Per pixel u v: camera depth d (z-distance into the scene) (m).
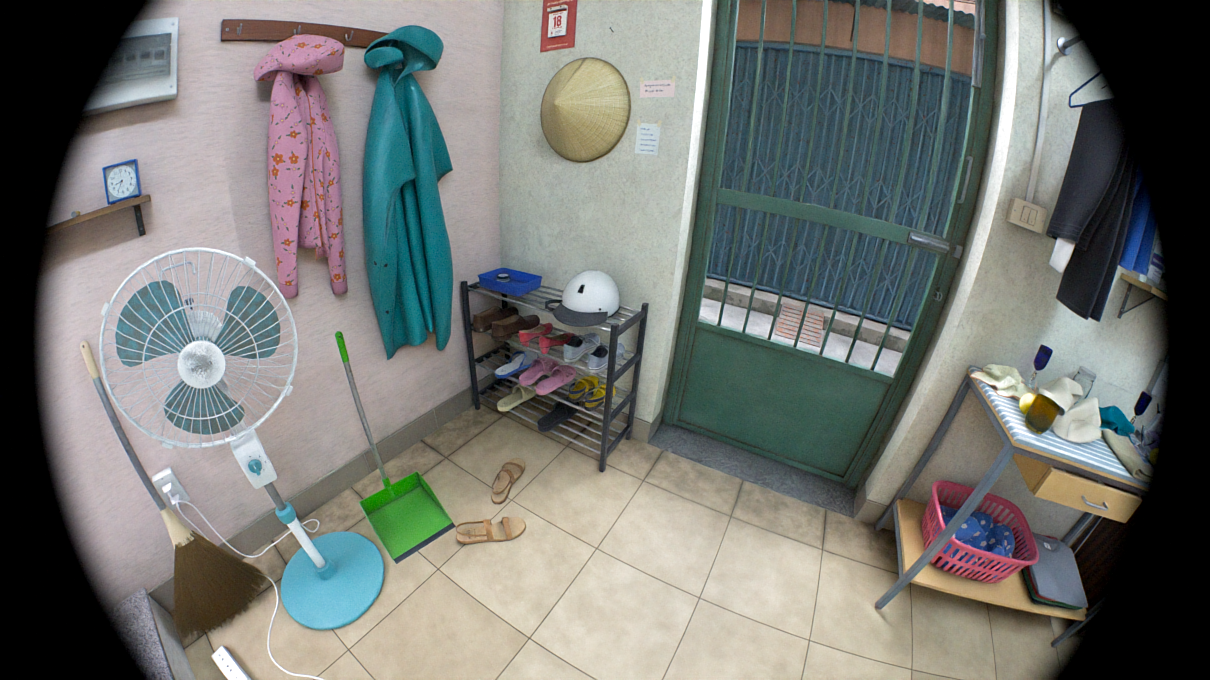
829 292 3.426
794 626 0.952
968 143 0.836
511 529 1.268
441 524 1.256
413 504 1.318
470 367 1.793
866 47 2.300
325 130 0.837
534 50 1.313
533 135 1.475
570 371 1.706
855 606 0.984
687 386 1.785
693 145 1.216
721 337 1.605
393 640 0.842
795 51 2.711
